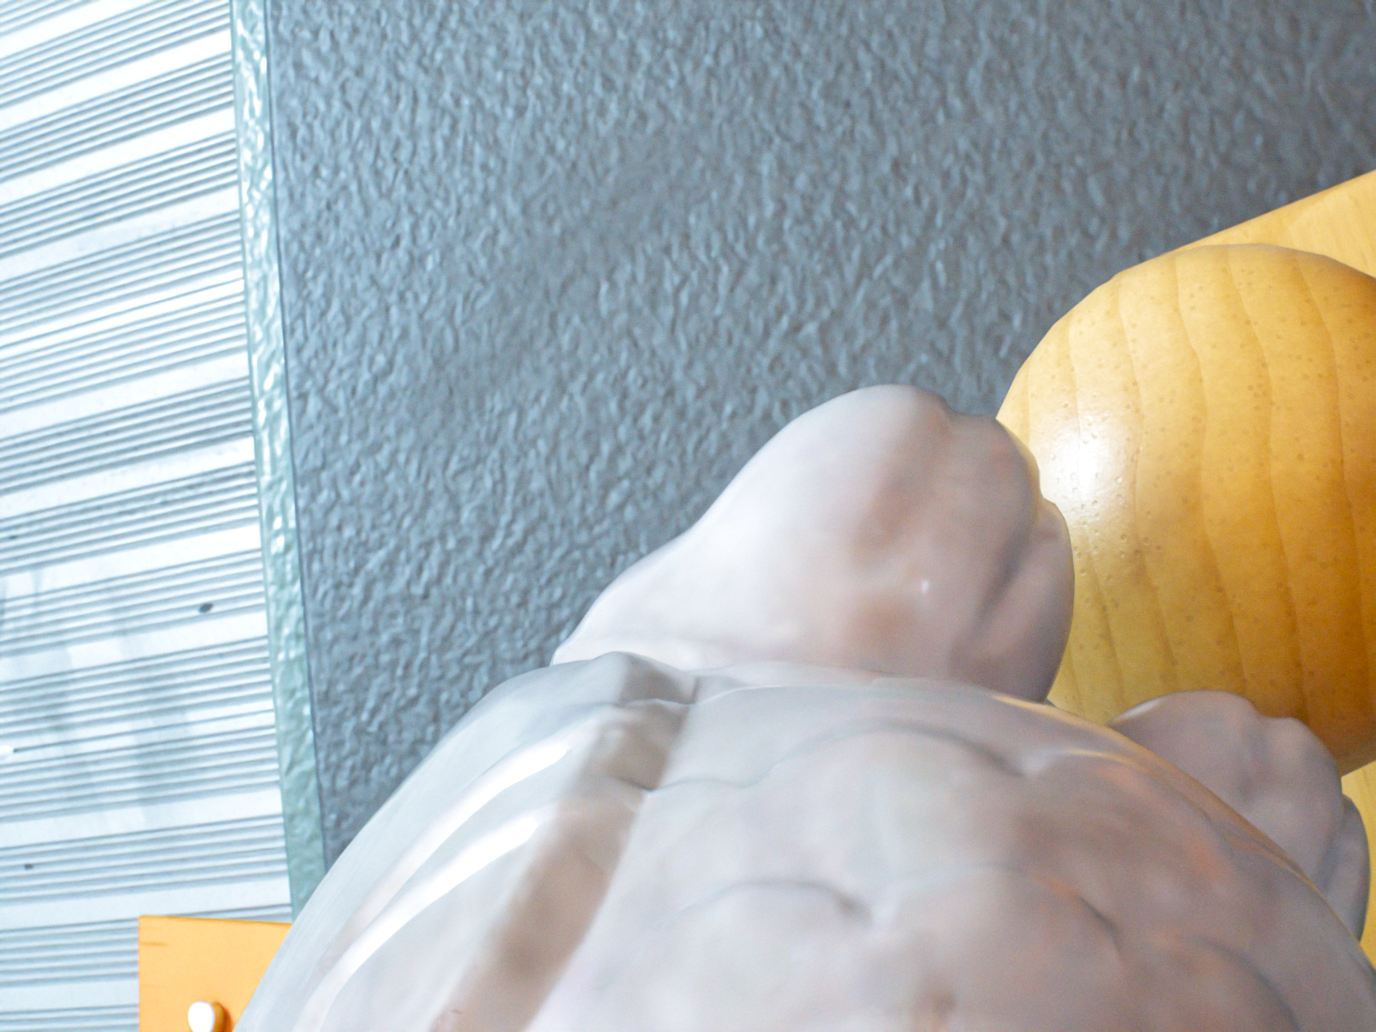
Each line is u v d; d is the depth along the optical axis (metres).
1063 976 0.065
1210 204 0.202
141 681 1.240
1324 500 0.121
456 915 0.074
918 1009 0.064
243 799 1.199
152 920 1.200
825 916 0.067
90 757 1.249
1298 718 0.124
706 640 0.099
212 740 1.213
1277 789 0.106
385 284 0.239
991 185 0.211
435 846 0.081
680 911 0.070
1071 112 0.208
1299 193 0.198
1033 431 0.130
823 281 0.217
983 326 0.210
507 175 0.234
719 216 0.223
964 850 0.070
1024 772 0.074
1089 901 0.069
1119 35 0.207
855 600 0.099
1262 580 0.121
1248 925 0.071
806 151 0.220
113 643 1.249
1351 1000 0.073
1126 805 0.074
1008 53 0.212
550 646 0.226
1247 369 0.123
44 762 1.263
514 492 0.230
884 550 0.100
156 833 1.223
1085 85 0.208
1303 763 0.108
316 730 0.237
